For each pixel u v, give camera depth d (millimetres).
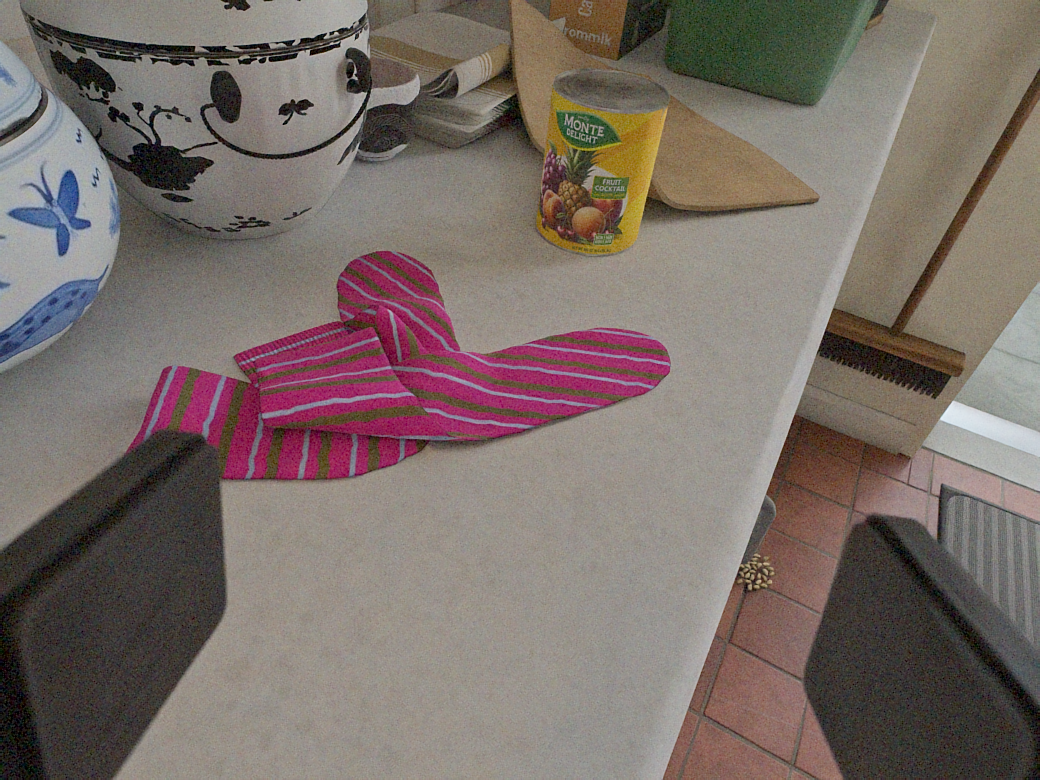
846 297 1535
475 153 588
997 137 1237
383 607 268
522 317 418
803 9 698
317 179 430
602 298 442
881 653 82
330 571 278
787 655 1258
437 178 547
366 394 327
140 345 368
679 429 358
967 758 65
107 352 361
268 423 314
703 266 483
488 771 228
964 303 1422
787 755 1126
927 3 1180
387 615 266
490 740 235
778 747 1134
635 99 429
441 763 228
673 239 508
